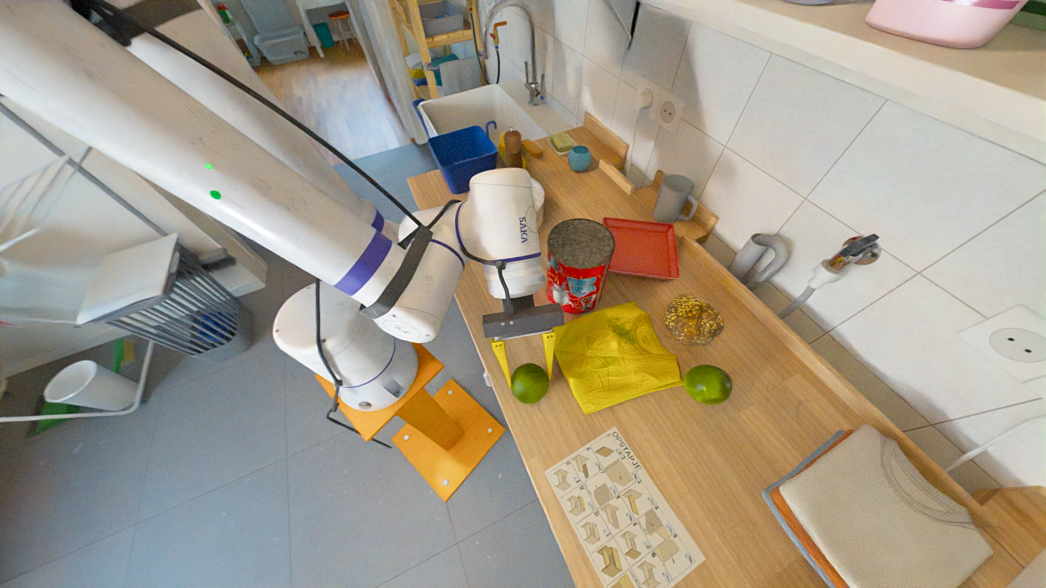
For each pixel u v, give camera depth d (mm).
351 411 752
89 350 1785
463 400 1516
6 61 254
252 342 1766
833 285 614
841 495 453
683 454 545
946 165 430
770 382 607
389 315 444
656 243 812
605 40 924
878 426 539
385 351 676
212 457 1431
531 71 1264
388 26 2167
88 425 1539
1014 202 390
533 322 486
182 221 1541
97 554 1241
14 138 1119
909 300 518
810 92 537
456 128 1565
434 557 1194
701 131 752
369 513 1284
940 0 265
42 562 1232
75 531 1288
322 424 1494
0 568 1225
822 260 616
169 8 365
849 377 648
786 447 542
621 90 941
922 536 423
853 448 482
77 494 1367
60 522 1308
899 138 461
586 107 1127
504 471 1348
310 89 3647
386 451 1414
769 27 354
